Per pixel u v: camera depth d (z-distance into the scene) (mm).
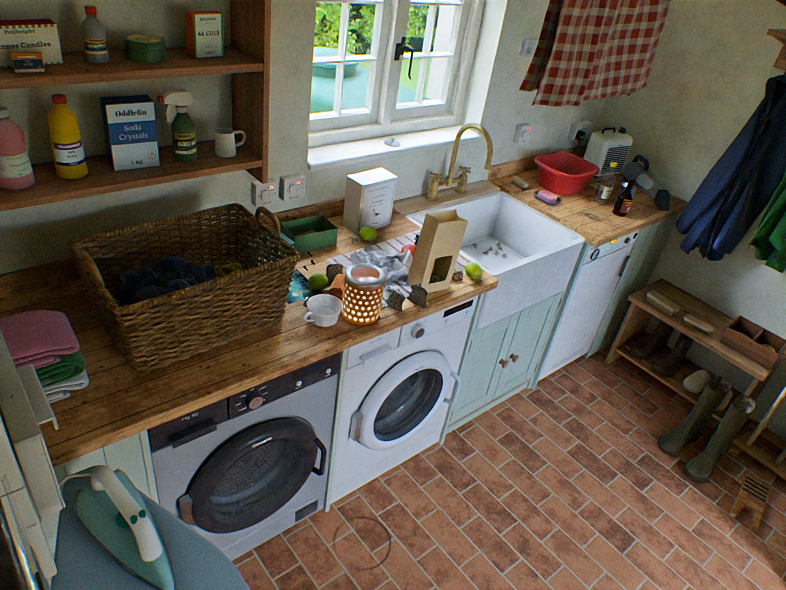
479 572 2106
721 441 2606
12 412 625
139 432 1350
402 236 2224
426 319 1979
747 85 2597
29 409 632
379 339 1862
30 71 1260
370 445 2100
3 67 1261
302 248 2024
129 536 1056
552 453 2629
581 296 2734
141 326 1354
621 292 3059
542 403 2892
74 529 1126
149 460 1473
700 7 2655
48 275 1671
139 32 1510
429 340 2071
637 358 3109
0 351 697
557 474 2533
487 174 2812
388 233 2236
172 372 1477
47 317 1352
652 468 2634
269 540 2098
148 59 1422
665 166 2994
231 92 1762
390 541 2161
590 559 2209
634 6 1237
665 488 2547
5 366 678
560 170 2958
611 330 3276
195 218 1692
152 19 1514
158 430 1448
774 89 2459
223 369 1512
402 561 2102
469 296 1992
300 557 2061
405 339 1960
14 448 597
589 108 3090
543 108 2826
